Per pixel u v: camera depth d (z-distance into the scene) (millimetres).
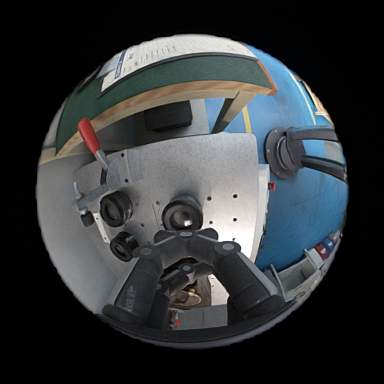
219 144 202
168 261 69
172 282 79
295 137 636
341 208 887
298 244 1149
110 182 154
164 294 66
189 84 122
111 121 183
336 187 829
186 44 76
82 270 244
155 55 89
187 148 208
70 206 284
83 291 168
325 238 1095
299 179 923
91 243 365
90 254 336
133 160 191
